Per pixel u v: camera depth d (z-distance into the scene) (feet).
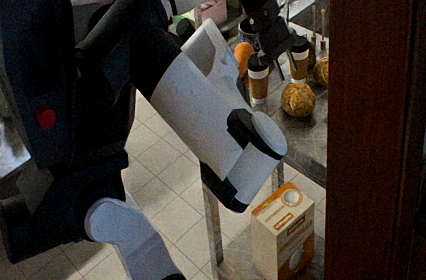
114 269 7.831
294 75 5.124
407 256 3.806
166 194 8.874
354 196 3.629
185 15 11.655
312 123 4.724
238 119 2.746
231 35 12.532
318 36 5.822
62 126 3.276
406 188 3.375
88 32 3.004
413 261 3.868
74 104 3.203
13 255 3.527
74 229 3.755
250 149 2.838
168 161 9.485
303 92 4.747
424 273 3.824
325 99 4.962
